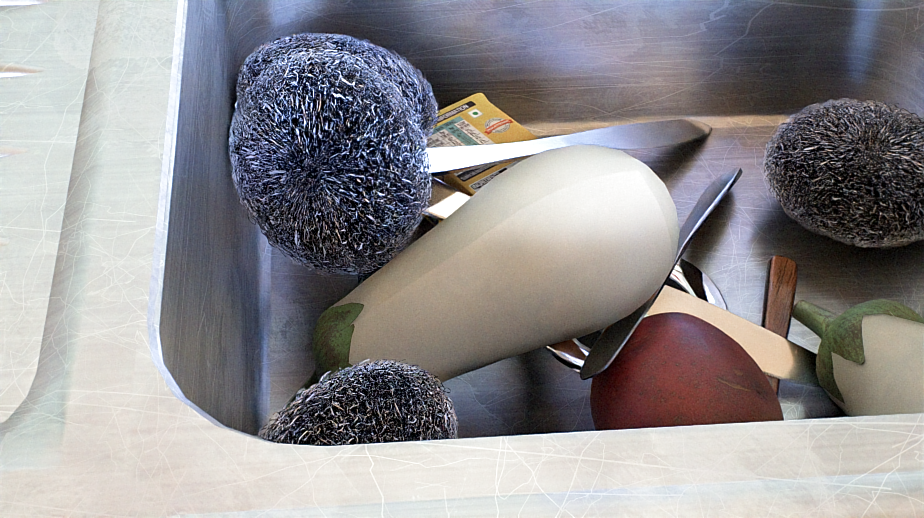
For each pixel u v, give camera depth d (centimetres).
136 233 43.3
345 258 59.7
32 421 38.0
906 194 65.6
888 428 38.2
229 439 37.5
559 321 56.3
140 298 41.3
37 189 45.7
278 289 66.3
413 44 71.7
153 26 51.4
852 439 37.9
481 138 68.1
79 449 37.2
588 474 36.9
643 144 71.0
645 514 35.8
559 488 36.5
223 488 36.3
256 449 37.3
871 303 59.3
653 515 35.8
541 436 37.8
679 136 73.3
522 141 66.7
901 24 72.3
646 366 54.6
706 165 73.5
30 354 40.5
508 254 55.3
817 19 72.9
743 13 72.3
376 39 71.4
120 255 42.6
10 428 38.1
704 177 72.8
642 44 72.9
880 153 67.5
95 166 45.6
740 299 66.4
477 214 56.6
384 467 36.9
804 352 62.6
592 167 56.2
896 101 74.4
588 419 60.9
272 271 67.2
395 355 56.5
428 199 62.6
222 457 37.1
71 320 40.6
